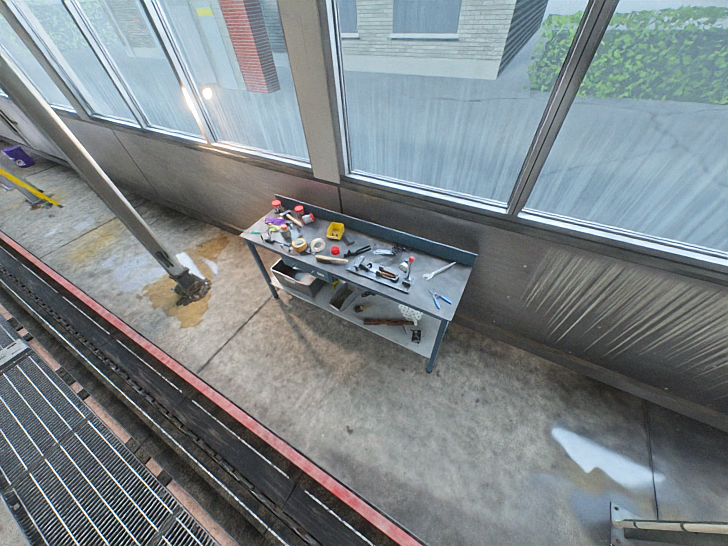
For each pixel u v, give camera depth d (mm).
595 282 1713
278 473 1883
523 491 1771
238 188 3053
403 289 1812
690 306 1530
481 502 1745
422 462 1906
